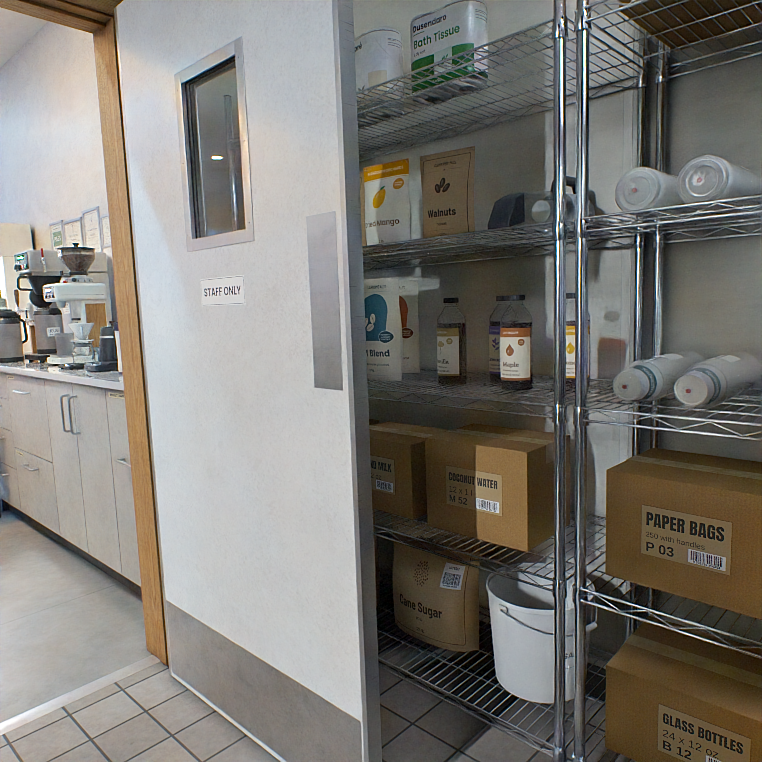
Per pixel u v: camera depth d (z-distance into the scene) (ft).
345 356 4.099
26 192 15.168
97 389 8.227
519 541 4.975
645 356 5.282
